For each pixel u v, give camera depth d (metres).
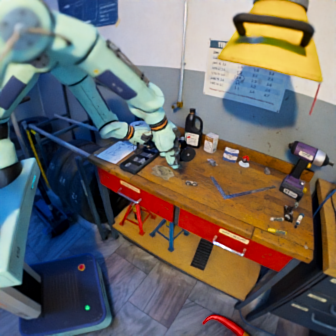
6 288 0.558
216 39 0.812
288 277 0.755
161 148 0.575
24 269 0.761
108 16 1.043
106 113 0.578
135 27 1.005
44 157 1.391
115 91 0.380
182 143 0.936
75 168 1.299
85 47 0.252
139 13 0.938
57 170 1.364
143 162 0.958
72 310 0.804
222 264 1.140
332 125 0.699
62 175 1.313
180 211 0.812
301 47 0.293
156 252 1.214
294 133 0.836
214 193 0.804
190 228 0.835
